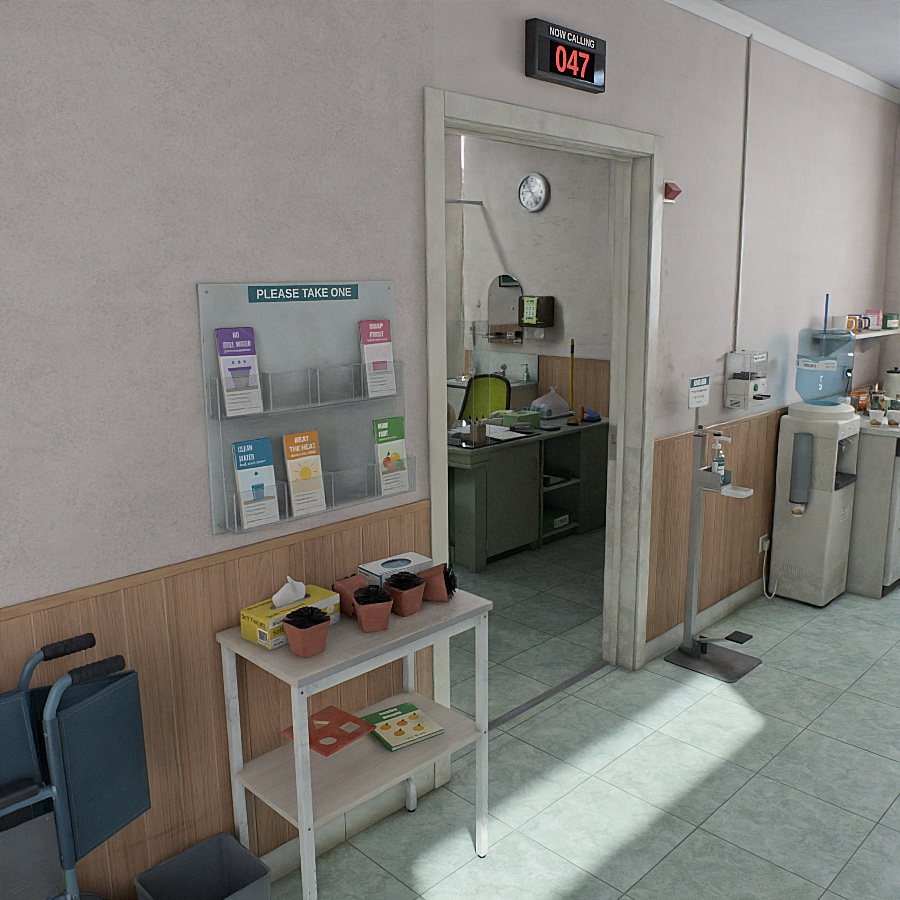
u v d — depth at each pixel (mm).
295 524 2232
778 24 3571
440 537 2613
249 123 1980
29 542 1749
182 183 1883
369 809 2557
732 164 3625
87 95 1710
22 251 1664
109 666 1634
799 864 2374
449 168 7646
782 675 3522
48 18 1636
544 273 7072
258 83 1982
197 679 2071
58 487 1777
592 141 2888
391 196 2314
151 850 2039
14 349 1678
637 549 3481
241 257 2014
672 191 3235
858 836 2489
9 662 1742
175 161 1864
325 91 2117
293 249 2114
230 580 2102
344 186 2198
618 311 3374
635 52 3022
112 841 1962
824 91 4197
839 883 2293
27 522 1741
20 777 1575
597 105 2906
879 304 5146
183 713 2055
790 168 4031
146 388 1888
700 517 3620
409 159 2342
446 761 2776
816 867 2360
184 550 2010
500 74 2550
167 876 2023
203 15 1862
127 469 1882
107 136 1751
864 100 4580
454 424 5300
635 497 3444
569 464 5443
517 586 4579
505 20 2534
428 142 2363
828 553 4155
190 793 2098
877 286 5082
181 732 2058
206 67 1884
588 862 2400
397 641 2036
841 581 4344
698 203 3466
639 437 3389
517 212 7184
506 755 2954
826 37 3761
